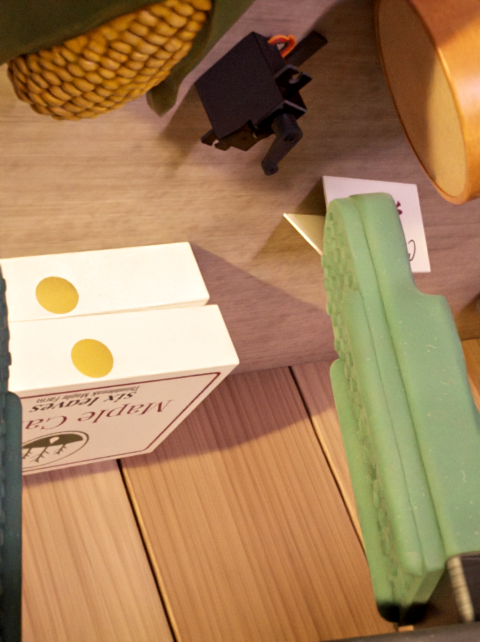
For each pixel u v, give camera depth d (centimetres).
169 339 40.7
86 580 50.7
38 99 24.4
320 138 39.5
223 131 32.2
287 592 55.6
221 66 32.6
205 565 54.2
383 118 39.8
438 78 29.2
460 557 13.3
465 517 13.8
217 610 53.1
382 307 15.9
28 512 51.2
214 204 41.3
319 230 44.3
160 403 42.8
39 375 36.9
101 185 37.0
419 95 31.9
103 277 40.5
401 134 41.5
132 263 41.5
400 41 31.7
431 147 32.8
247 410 60.9
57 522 51.7
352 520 60.4
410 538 13.7
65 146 34.0
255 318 54.2
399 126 40.9
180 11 21.1
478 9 28.3
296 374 64.1
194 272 42.6
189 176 38.6
